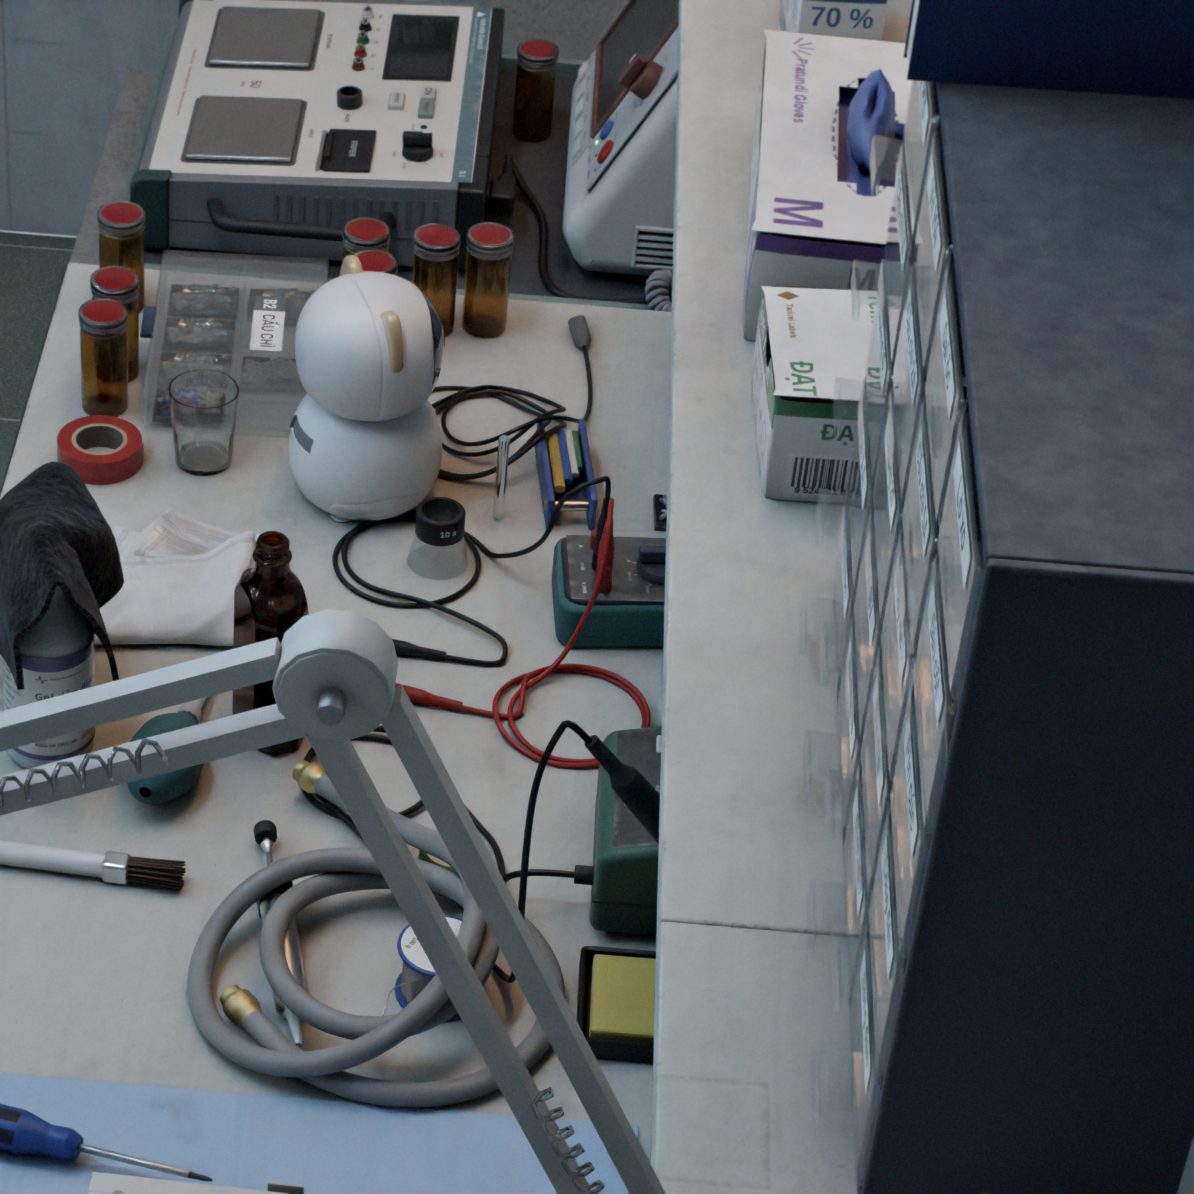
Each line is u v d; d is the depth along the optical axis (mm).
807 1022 1381
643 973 2014
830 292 1706
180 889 2072
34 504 2106
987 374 1180
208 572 2297
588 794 2166
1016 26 1326
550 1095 1007
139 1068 1951
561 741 2206
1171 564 1098
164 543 2325
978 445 1145
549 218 2843
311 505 2394
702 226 1869
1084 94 1343
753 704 1542
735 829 1473
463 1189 1890
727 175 1914
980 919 1193
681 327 1787
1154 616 1100
